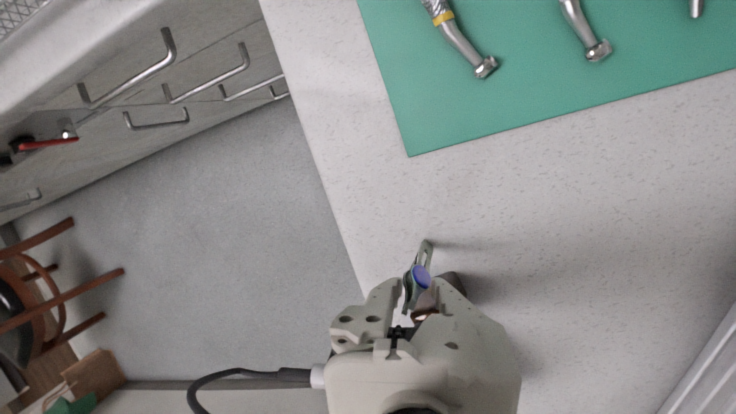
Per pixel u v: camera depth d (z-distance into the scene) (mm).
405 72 238
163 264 1570
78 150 766
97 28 291
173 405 1575
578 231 242
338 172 273
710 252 222
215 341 1625
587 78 211
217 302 1548
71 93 434
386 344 113
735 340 220
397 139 256
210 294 1545
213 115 1003
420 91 239
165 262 1563
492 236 258
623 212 231
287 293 1435
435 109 240
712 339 233
